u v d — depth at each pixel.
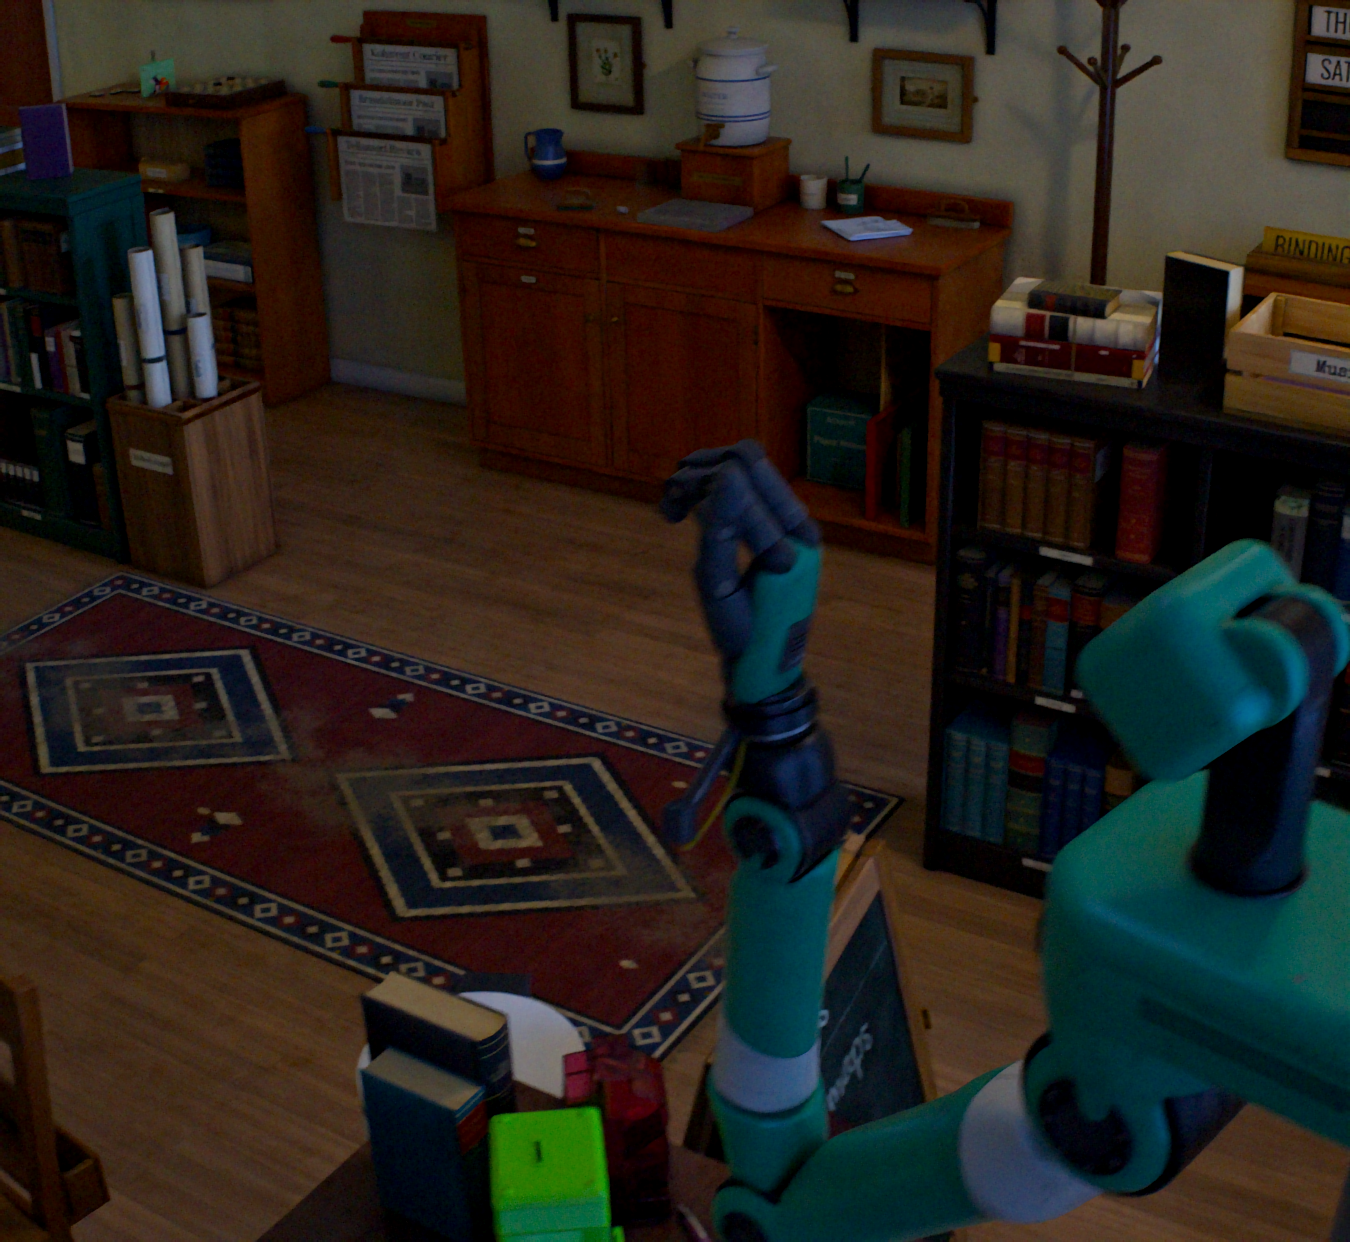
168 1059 3.299
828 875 1.271
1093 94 4.799
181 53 6.472
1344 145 4.478
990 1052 3.285
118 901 3.755
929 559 5.142
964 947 3.571
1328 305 3.178
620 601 4.984
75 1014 3.415
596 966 3.538
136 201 5.000
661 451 5.446
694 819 1.194
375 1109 1.857
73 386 5.107
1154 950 0.952
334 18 6.041
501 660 4.693
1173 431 3.132
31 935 3.645
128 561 5.290
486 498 5.649
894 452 5.257
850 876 2.335
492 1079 1.827
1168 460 3.268
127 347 4.948
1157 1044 0.966
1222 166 4.691
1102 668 0.961
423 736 4.345
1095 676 0.966
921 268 4.724
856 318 4.916
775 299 5.024
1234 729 0.919
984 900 3.711
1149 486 3.227
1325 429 3.009
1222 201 4.730
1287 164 4.595
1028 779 3.608
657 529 5.409
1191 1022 0.942
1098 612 3.390
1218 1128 1.089
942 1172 1.212
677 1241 1.877
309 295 6.476
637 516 5.498
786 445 5.364
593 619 4.890
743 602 1.156
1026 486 3.362
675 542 5.323
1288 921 0.959
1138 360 3.190
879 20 5.036
